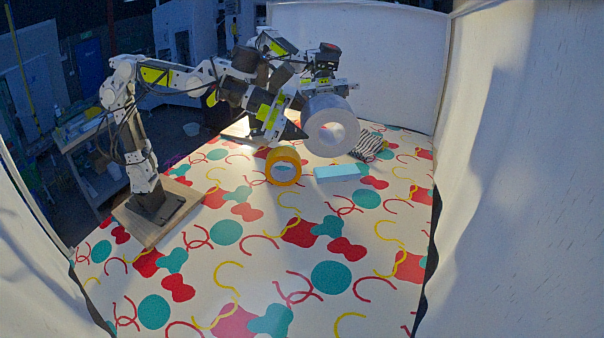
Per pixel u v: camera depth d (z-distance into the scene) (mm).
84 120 1509
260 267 533
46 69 3210
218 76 461
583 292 60
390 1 11086
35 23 2362
